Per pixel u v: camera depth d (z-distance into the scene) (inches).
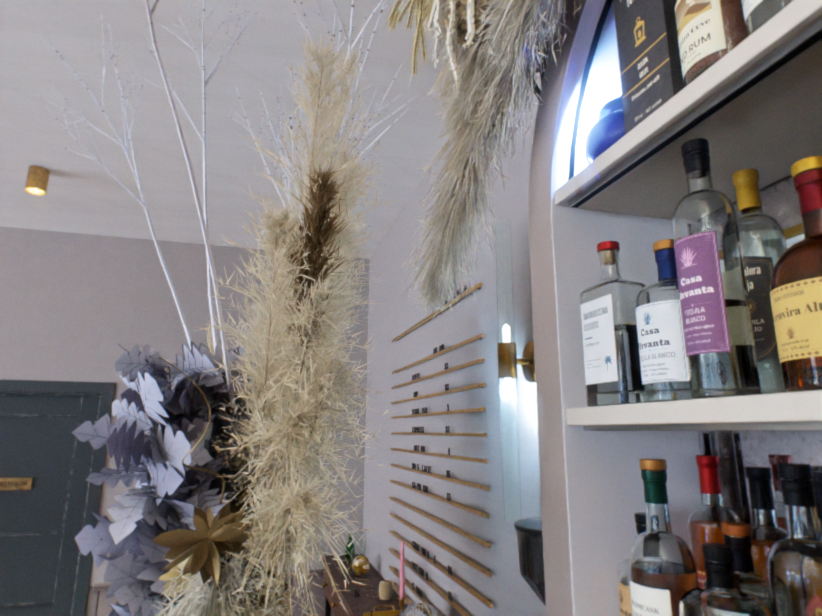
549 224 37.47
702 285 25.01
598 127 34.15
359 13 69.38
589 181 33.81
